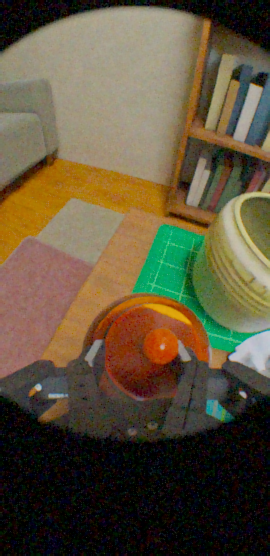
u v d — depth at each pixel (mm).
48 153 1109
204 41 400
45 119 956
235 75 614
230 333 262
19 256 655
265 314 171
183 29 553
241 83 510
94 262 744
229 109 548
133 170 1161
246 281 173
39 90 824
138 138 999
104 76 809
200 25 519
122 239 384
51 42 729
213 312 241
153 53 666
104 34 653
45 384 74
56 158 1307
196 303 298
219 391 74
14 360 416
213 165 815
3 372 386
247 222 303
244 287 176
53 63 818
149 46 648
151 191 1094
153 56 676
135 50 678
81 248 785
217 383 76
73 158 1265
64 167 1224
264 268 162
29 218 889
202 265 250
